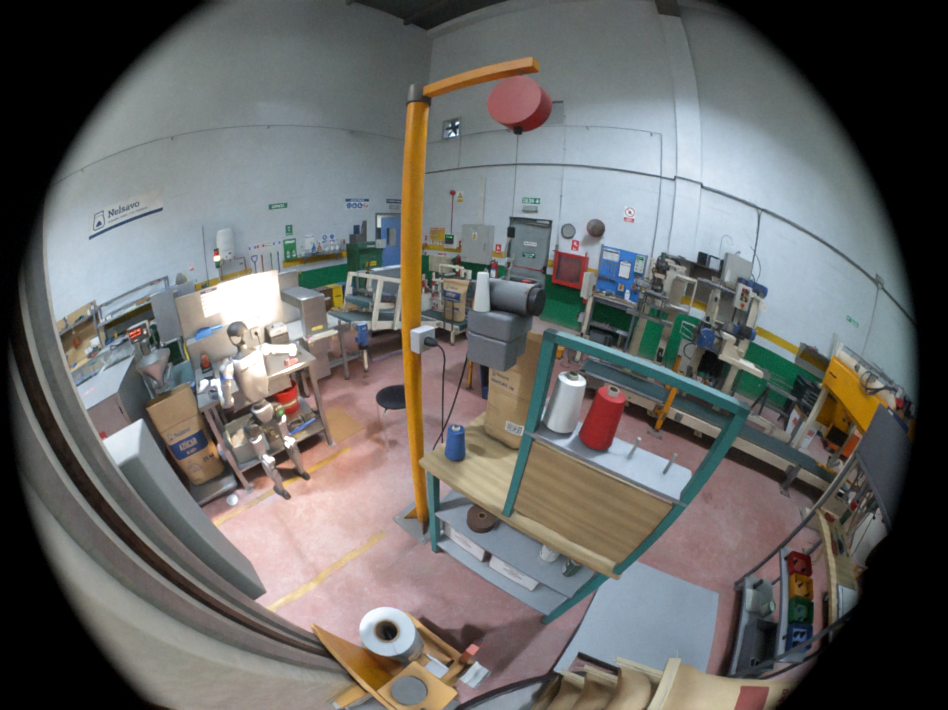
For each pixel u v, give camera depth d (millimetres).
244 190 3206
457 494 1376
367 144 4606
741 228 2524
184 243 2722
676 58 1451
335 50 2595
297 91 2769
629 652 800
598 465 594
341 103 3593
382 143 4852
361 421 2597
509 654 945
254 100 2284
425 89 596
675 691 221
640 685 308
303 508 1663
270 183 3532
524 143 4301
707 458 418
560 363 3958
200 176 2390
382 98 4147
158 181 1761
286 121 3040
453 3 2281
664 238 3557
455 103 4622
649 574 1260
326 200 4609
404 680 399
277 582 1130
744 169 1986
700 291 3458
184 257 2823
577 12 1791
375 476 2029
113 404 725
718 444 388
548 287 5360
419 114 657
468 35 3318
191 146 1923
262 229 3850
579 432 663
